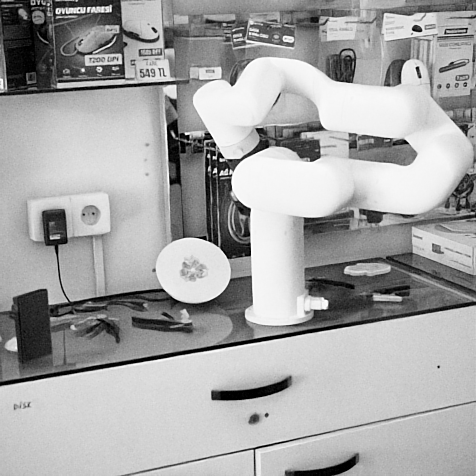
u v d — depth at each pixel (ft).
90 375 5.807
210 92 6.311
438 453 6.848
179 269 6.880
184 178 7.330
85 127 6.985
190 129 7.279
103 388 5.852
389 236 8.085
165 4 6.940
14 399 5.660
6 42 6.239
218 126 6.373
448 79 7.527
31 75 6.511
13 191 6.876
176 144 7.155
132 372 5.903
